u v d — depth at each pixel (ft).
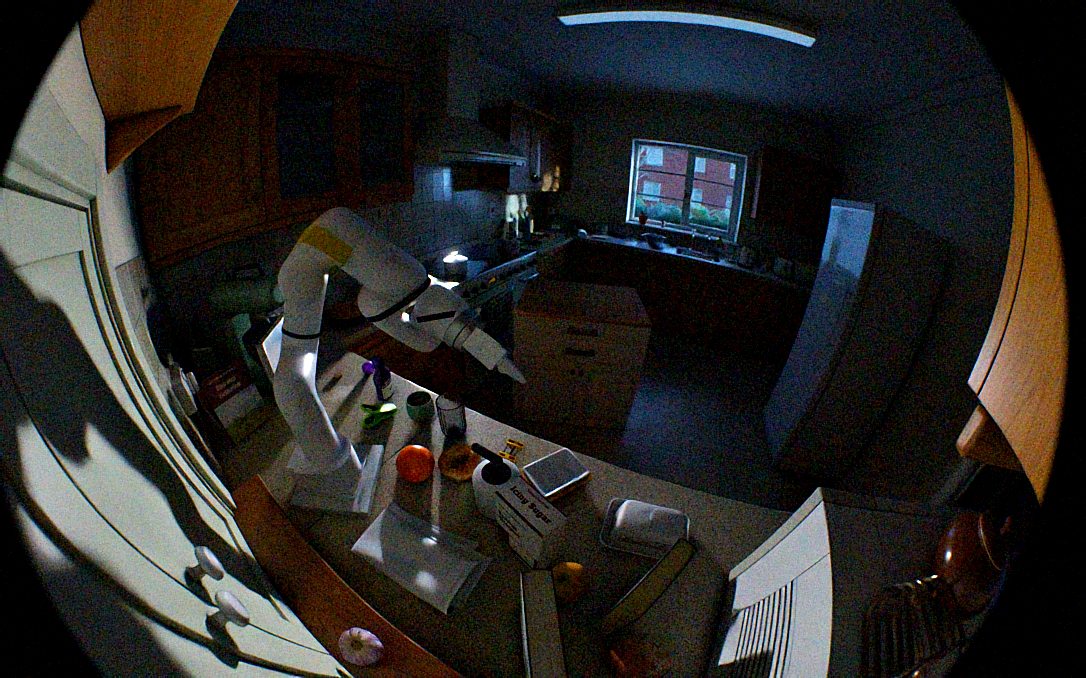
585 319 5.414
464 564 1.245
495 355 1.602
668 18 3.178
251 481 1.438
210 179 2.112
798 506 3.981
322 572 1.059
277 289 2.390
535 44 5.546
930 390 2.000
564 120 10.374
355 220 1.269
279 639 0.464
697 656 0.832
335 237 1.202
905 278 2.372
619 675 0.723
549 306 5.820
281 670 0.324
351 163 3.875
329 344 3.567
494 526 1.684
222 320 2.355
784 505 4.103
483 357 1.601
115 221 0.653
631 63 6.096
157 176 1.458
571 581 1.196
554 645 0.669
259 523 1.187
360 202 4.346
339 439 1.838
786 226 7.328
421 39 4.687
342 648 0.656
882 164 3.309
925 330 2.331
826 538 0.598
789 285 7.271
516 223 9.820
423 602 1.197
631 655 0.810
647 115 8.881
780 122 6.549
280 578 0.945
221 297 2.207
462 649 0.981
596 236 10.394
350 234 1.243
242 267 2.251
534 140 8.295
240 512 1.200
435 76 5.098
